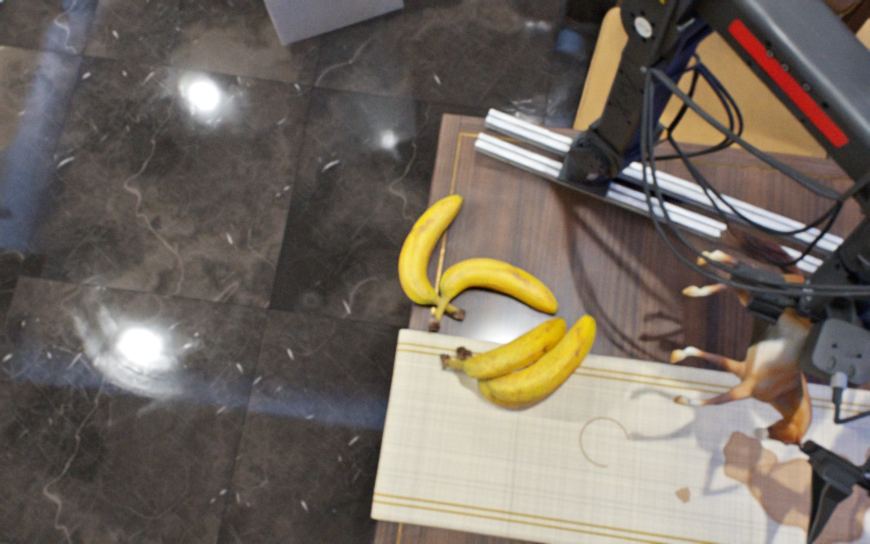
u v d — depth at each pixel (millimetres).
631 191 967
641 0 586
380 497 896
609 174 871
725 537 883
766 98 1312
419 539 887
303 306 1723
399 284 1733
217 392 1679
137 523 1615
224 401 1674
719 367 932
